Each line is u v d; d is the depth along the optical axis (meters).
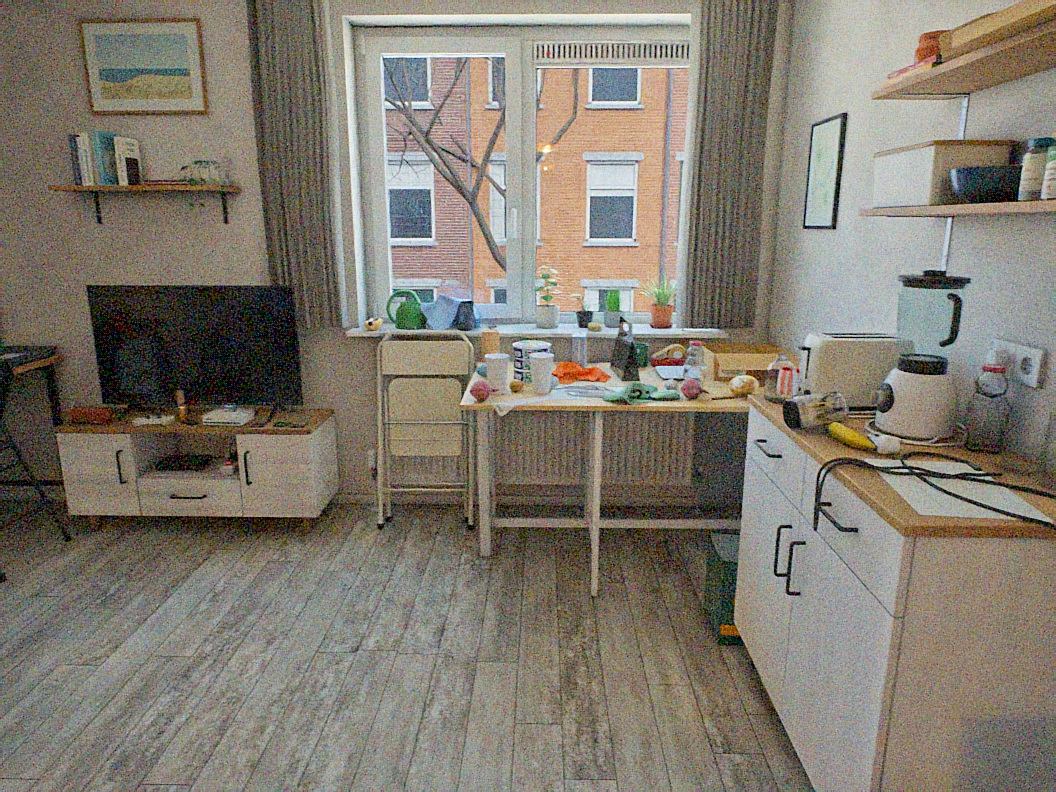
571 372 2.784
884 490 1.304
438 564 2.850
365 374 3.328
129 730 1.909
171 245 3.206
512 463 3.283
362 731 1.908
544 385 2.561
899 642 1.214
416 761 1.802
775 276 3.136
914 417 1.589
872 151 2.215
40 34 3.009
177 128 3.088
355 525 3.218
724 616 2.272
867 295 2.245
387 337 3.132
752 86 2.920
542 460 3.274
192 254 3.213
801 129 2.827
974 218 1.688
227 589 2.651
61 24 2.998
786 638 1.725
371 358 3.309
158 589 2.649
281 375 3.110
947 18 1.803
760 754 1.826
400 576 2.752
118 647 2.286
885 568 1.230
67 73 3.044
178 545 3.014
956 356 1.759
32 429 3.424
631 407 2.402
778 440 1.793
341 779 1.742
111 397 3.149
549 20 3.040
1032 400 1.484
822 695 1.502
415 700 2.034
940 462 1.456
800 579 1.635
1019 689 1.228
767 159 3.069
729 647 2.291
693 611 2.505
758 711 1.989
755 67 2.911
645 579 2.731
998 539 1.164
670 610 2.511
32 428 3.423
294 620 2.444
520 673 2.157
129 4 2.975
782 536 1.759
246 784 1.727
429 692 2.069
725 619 2.274
